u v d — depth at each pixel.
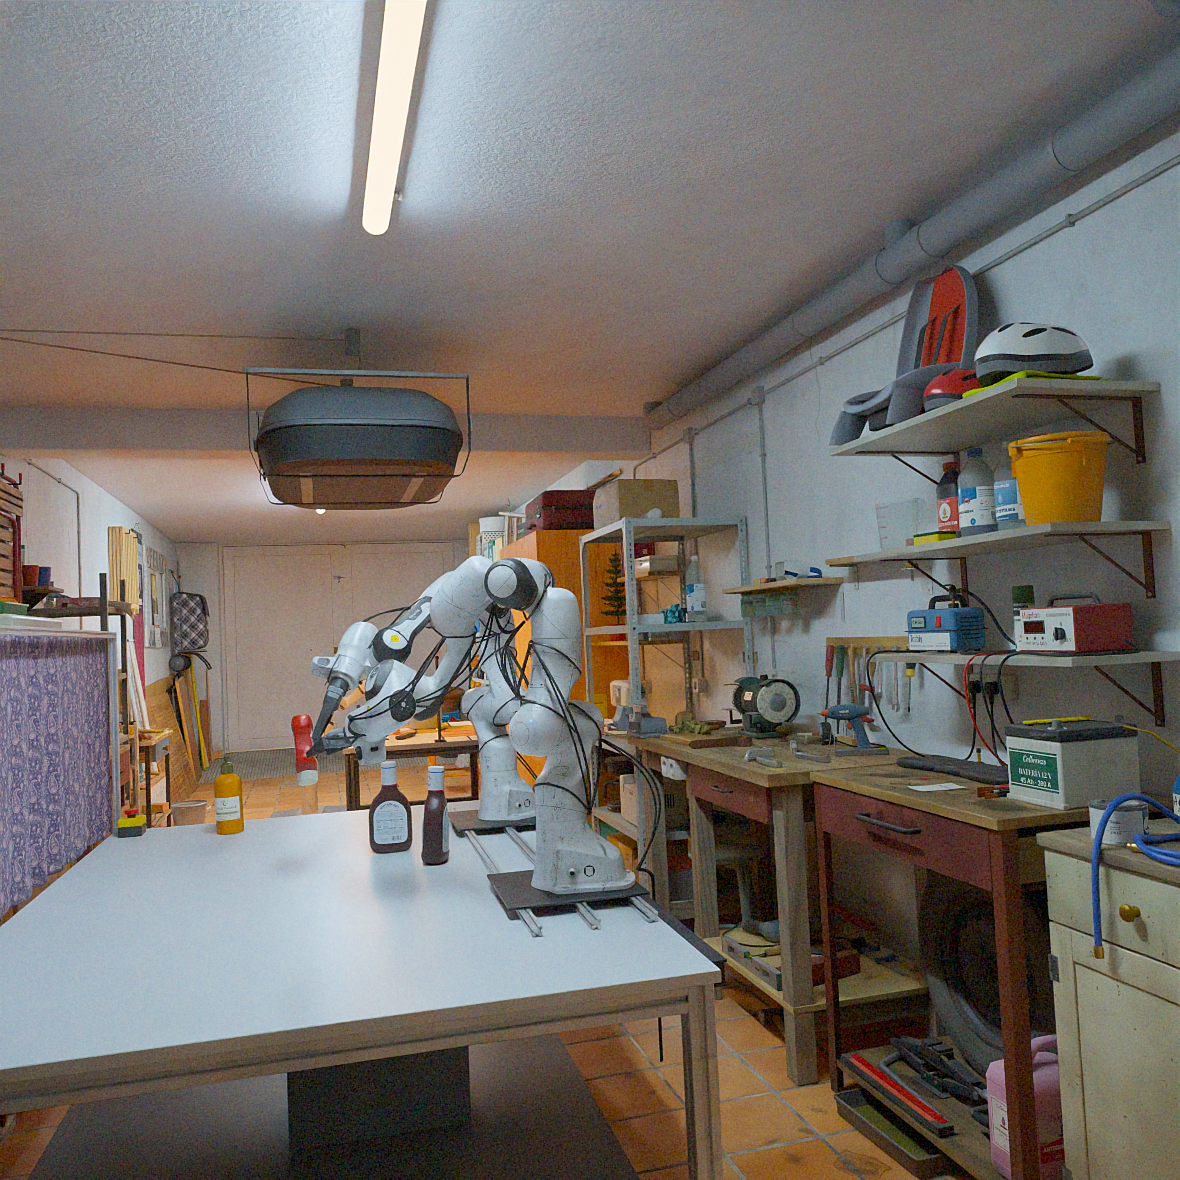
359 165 2.461
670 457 5.189
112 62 1.984
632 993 1.571
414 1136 2.115
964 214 2.612
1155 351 2.201
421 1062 2.147
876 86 2.206
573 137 2.372
